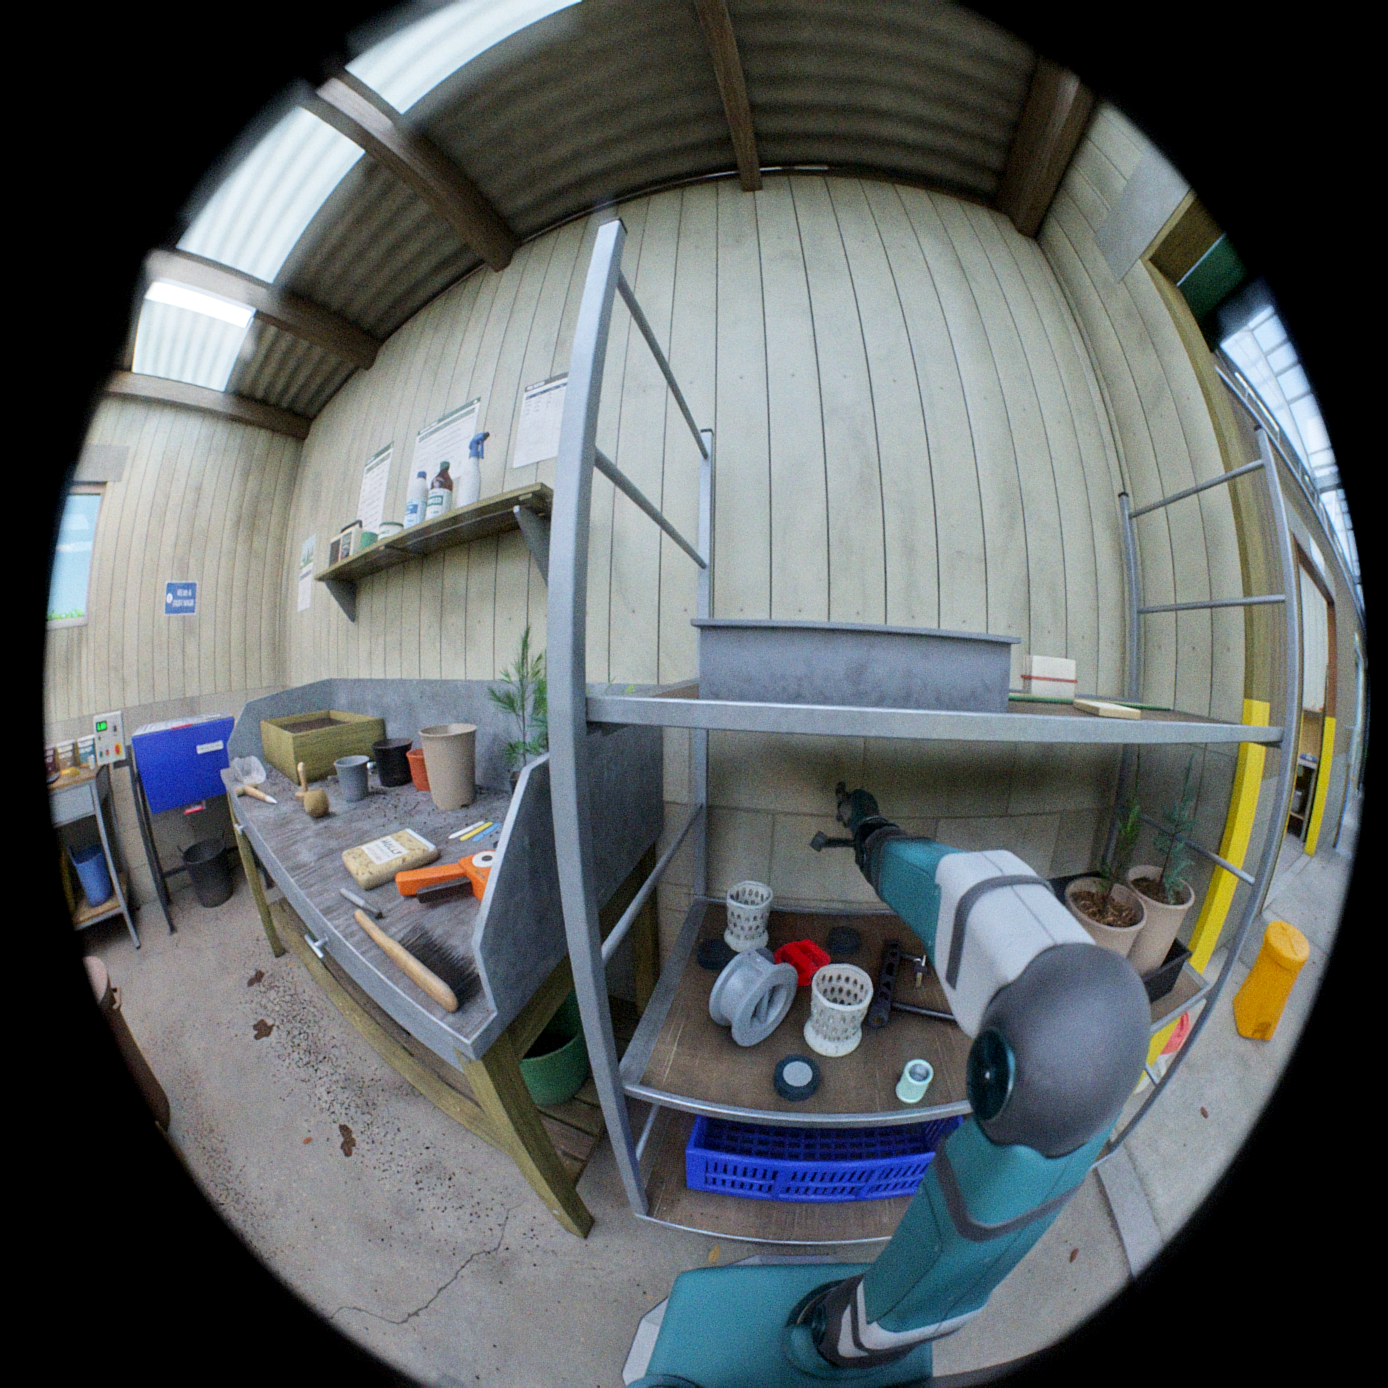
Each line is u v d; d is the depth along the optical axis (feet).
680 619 3.180
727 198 2.569
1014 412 2.296
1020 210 1.390
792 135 1.848
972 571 2.604
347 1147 1.099
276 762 2.962
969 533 2.575
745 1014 1.532
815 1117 1.145
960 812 2.790
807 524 2.882
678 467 3.064
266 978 2.201
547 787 1.643
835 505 2.817
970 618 2.647
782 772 3.106
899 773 2.892
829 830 3.059
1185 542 1.298
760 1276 0.521
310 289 1.831
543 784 1.613
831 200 2.315
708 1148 2.004
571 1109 2.167
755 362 2.814
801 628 1.264
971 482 2.515
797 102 1.291
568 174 2.306
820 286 2.563
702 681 1.341
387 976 1.117
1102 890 1.267
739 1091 1.350
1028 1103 0.218
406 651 4.003
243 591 4.172
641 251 2.882
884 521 2.743
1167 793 1.650
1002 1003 0.365
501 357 3.376
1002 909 0.510
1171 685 1.677
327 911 1.316
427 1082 1.928
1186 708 1.472
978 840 2.763
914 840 1.175
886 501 2.717
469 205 2.067
